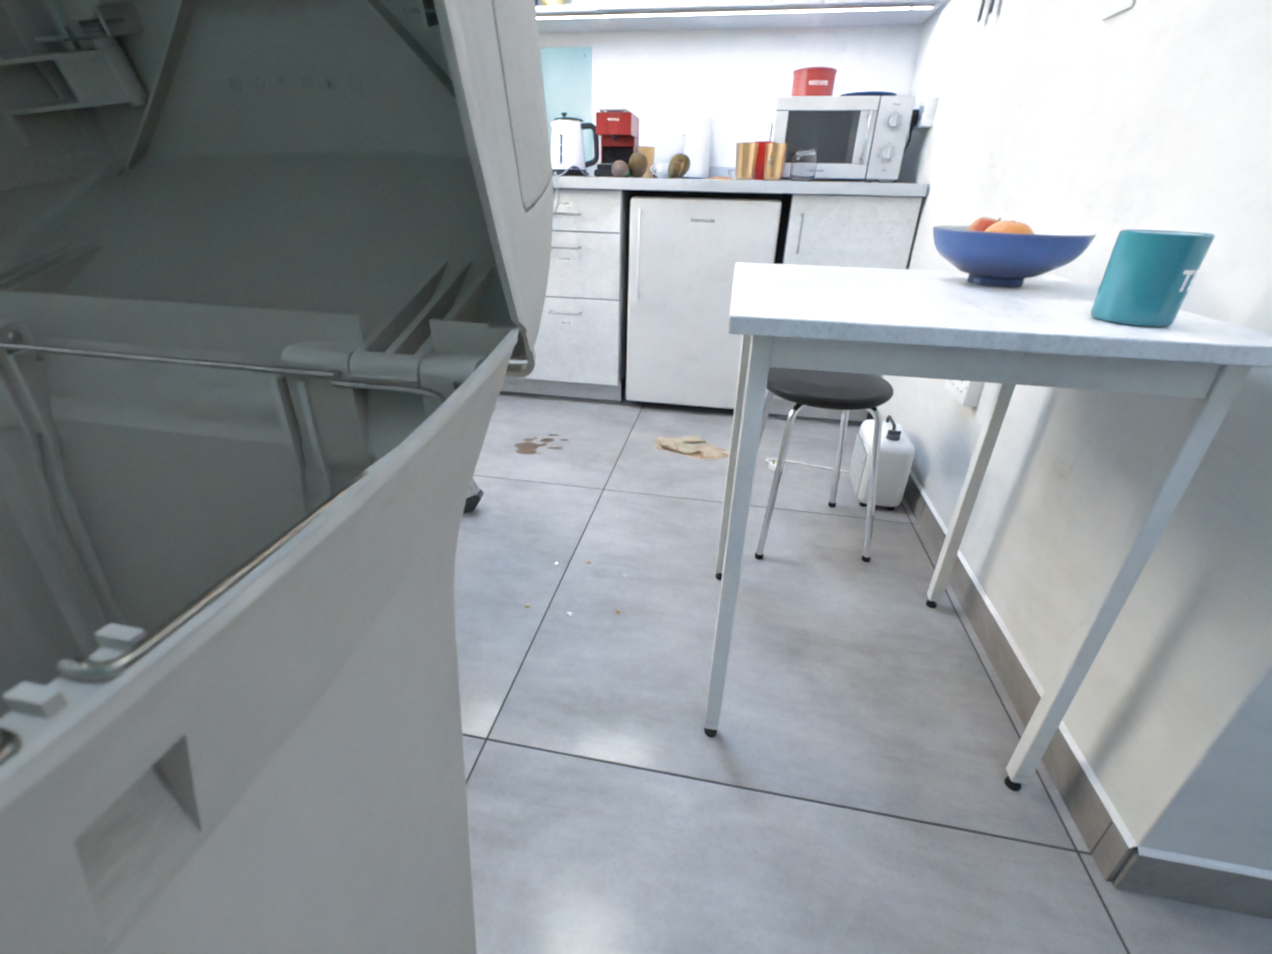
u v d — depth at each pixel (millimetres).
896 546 1542
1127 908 766
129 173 557
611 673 1118
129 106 541
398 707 312
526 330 358
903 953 716
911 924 744
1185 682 709
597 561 1452
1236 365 570
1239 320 686
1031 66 1272
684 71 2357
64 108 502
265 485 418
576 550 1494
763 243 2062
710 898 767
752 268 1027
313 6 472
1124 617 822
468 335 353
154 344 405
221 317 383
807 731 1007
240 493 426
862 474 1696
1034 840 845
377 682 286
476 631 1216
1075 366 627
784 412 2397
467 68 253
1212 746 666
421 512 286
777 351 682
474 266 445
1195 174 777
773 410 2402
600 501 1729
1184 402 755
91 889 155
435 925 418
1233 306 696
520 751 960
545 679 1101
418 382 352
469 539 1530
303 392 368
